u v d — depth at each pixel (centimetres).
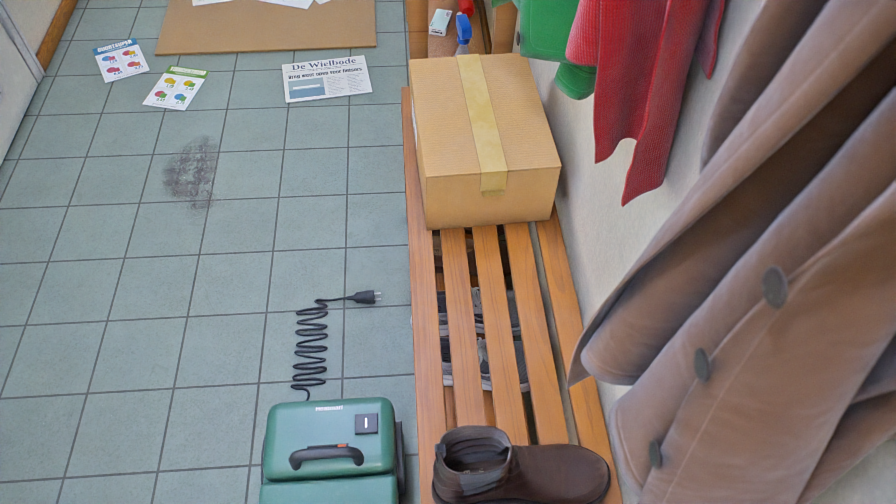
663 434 41.3
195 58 234.3
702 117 72.0
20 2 217.2
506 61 139.4
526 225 132.6
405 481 146.2
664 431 41.1
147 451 149.2
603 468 98.6
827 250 24.1
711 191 32.3
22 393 157.1
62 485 144.4
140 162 203.2
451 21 216.6
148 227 188.0
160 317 170.3
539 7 79.5
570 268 134.2
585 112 117.8
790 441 34.4
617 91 76.4
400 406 156.8
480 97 132.0
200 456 148.7
